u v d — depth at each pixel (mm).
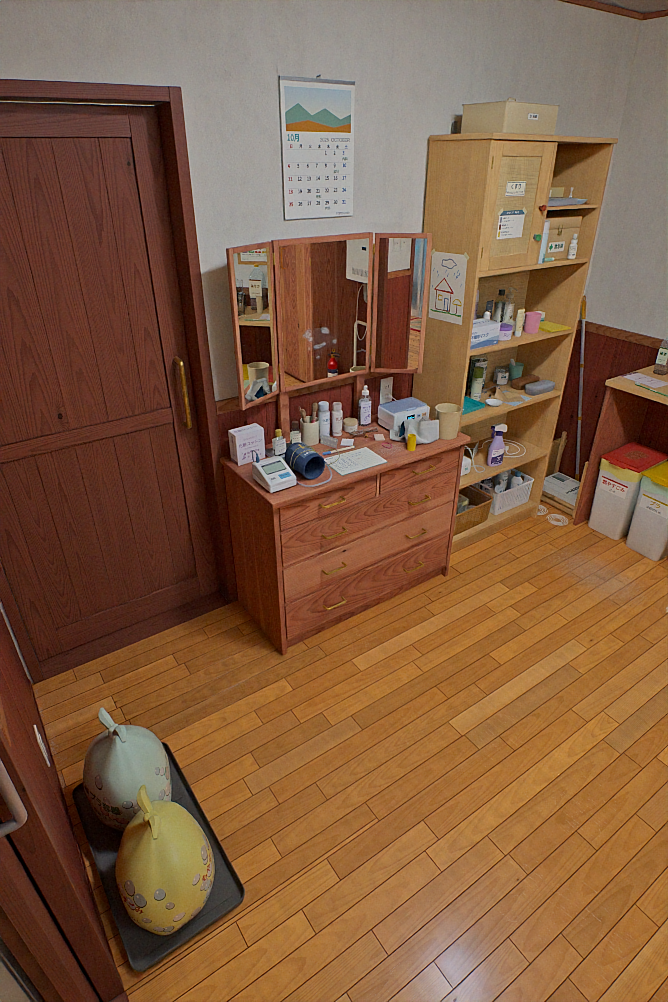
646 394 2643
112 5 1512
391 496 2355
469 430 3115
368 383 2589
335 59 1905
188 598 2661
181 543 2518
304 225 2099
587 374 3367
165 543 2471
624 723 2098
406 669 2330
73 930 1198
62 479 2097
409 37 2015
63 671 2320
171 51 1634
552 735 2058
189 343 2125
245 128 1840
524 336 2615
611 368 3231
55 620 2326
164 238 1934
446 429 2406
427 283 2273
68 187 1724
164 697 2210
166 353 2109
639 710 2147
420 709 2160
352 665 2350
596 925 1536
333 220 2156
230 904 1583
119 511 2283
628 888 1615
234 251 1846
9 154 1608
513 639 2472
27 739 1381
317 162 2013
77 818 1797
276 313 2115
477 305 2623
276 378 2220
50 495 2097
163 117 1748
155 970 1453
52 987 1241
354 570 2423
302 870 1666
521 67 2337
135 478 2262
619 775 1919
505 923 1544
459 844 1729
